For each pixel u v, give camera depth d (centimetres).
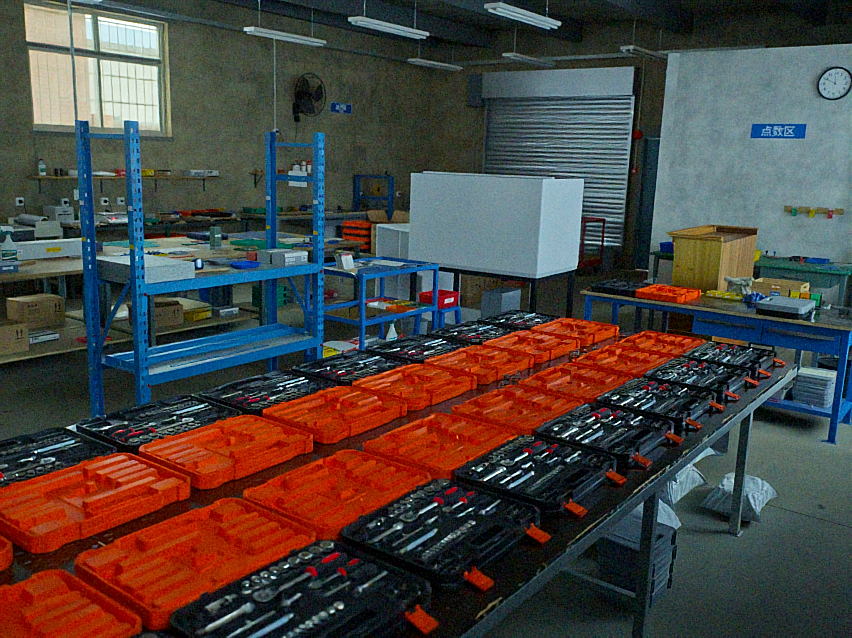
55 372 595.9
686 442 271.6
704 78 817.2
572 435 264.8
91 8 927.0
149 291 424.9
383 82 1349.1
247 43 1111.4
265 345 505.8
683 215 849.5
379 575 170.6
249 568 173.9
